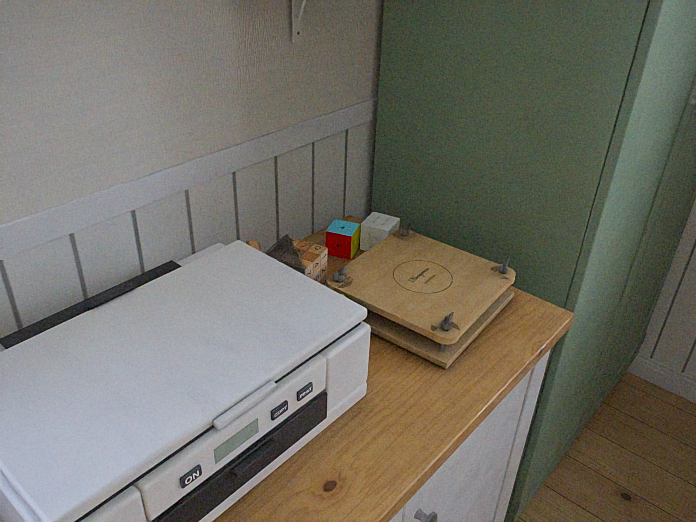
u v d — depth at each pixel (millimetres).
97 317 735
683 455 1735
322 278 1032
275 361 680
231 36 920
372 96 1232
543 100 992
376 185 1305
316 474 735
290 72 1038
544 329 984
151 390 636
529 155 1046
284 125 1075
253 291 790
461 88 1082
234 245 883
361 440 781
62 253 843
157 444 578
